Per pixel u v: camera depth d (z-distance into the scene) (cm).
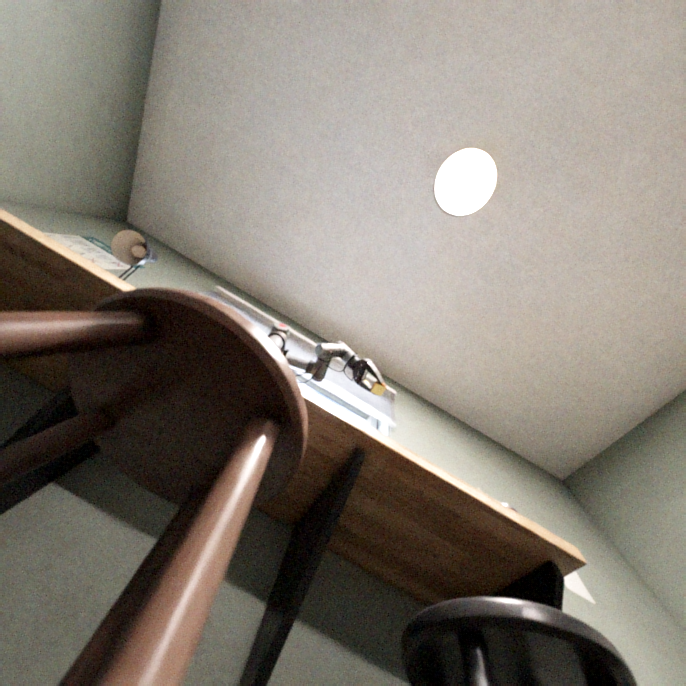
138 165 193.6
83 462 62.9
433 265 181.1
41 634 41.4
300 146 170.9
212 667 47.2
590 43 132.6
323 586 66.7
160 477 33.9
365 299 197.6
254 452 21.3
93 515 56.0
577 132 144.9
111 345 22.4
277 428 26.3
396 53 147.0
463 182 155.1
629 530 167.3
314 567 48.6
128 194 200.6
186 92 171.9
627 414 192.3
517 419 208.9
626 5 126.3
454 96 148.9
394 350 207.4
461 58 143.0
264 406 26.8
